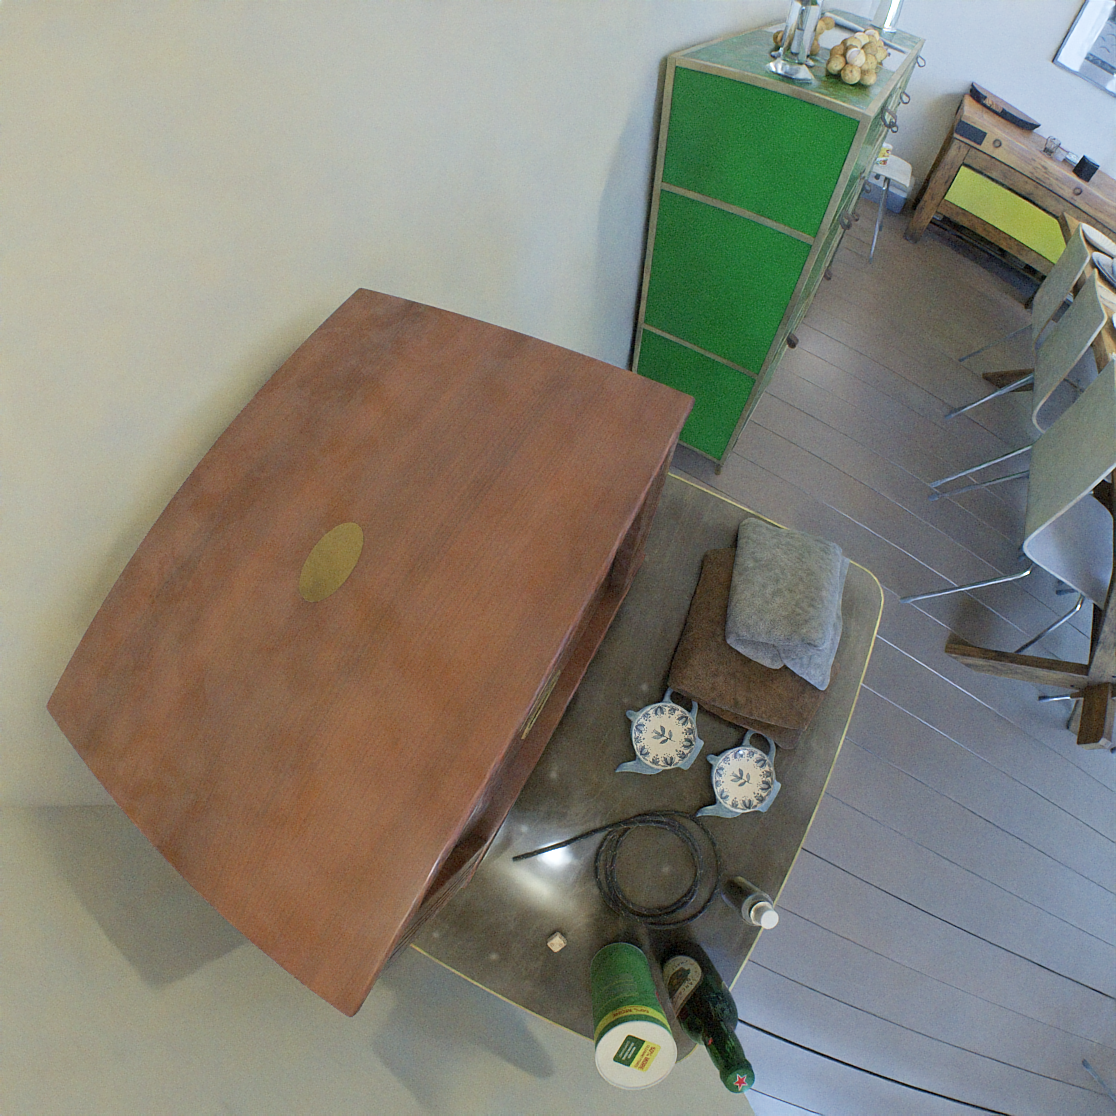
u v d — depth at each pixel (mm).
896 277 1971
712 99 610
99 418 282
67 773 364
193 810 235
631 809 515
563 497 305
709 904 466
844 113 518
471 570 289
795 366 1713
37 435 241
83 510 301
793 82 540
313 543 298
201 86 204
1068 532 958
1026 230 1622
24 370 212
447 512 304
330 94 285
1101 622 797
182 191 244
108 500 320
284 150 289
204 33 179
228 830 232
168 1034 239
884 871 1075
